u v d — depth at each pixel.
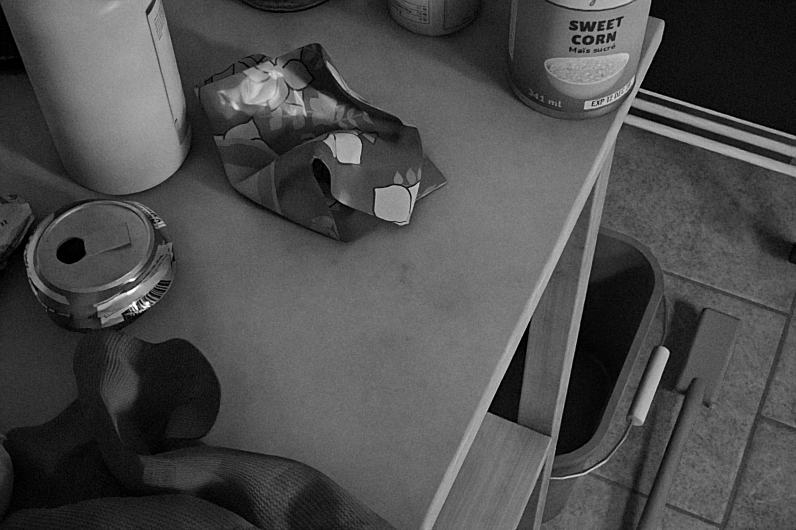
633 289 1.436
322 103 0.636
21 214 0.597
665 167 1.775
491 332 0.567
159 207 0.618
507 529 0.995
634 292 1.436
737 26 1.416
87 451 0.519
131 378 0.510
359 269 0.591
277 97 0.621
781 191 1.742
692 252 1.680
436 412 0.542
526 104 0.654
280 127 0.627
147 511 0.467
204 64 0.680
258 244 0.602
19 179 0.631
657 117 1.809
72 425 0.540
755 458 1.488
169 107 0.595
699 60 1.464
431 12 0.670
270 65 0.617
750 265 1.664
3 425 0.543
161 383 0.534
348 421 0.540
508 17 0.697
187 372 0.535
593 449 1.242
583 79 0.622
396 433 0.536
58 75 0.548
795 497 1.455
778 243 1.686
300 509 0.475
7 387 0.555
